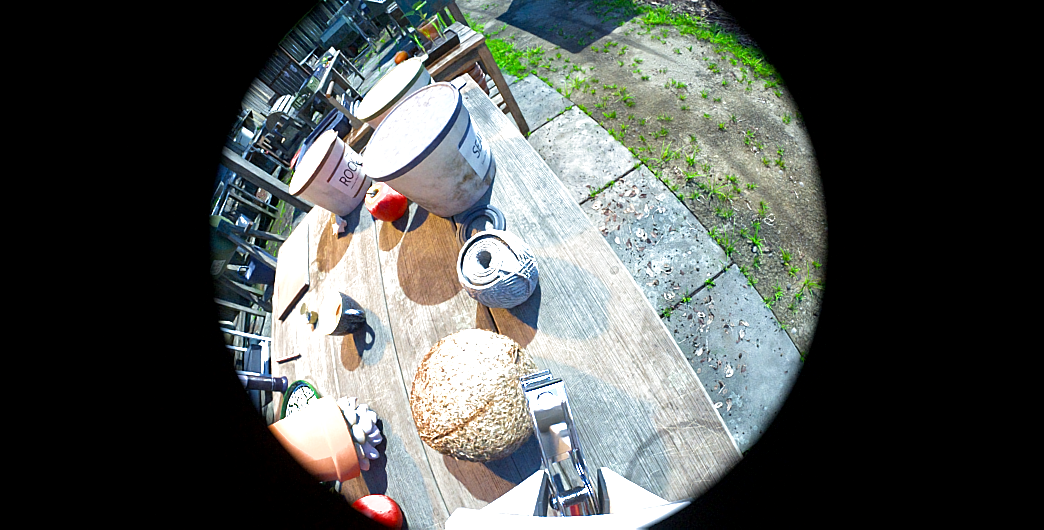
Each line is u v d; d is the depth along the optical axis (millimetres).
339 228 456
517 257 230
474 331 207
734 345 720
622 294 237
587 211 1148
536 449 209
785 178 820
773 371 623
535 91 1630
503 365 171
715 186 951
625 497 71
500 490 201
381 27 6041
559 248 281
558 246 282
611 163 1193
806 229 722
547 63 1739
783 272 725
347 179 443
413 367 293
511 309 275
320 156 400
